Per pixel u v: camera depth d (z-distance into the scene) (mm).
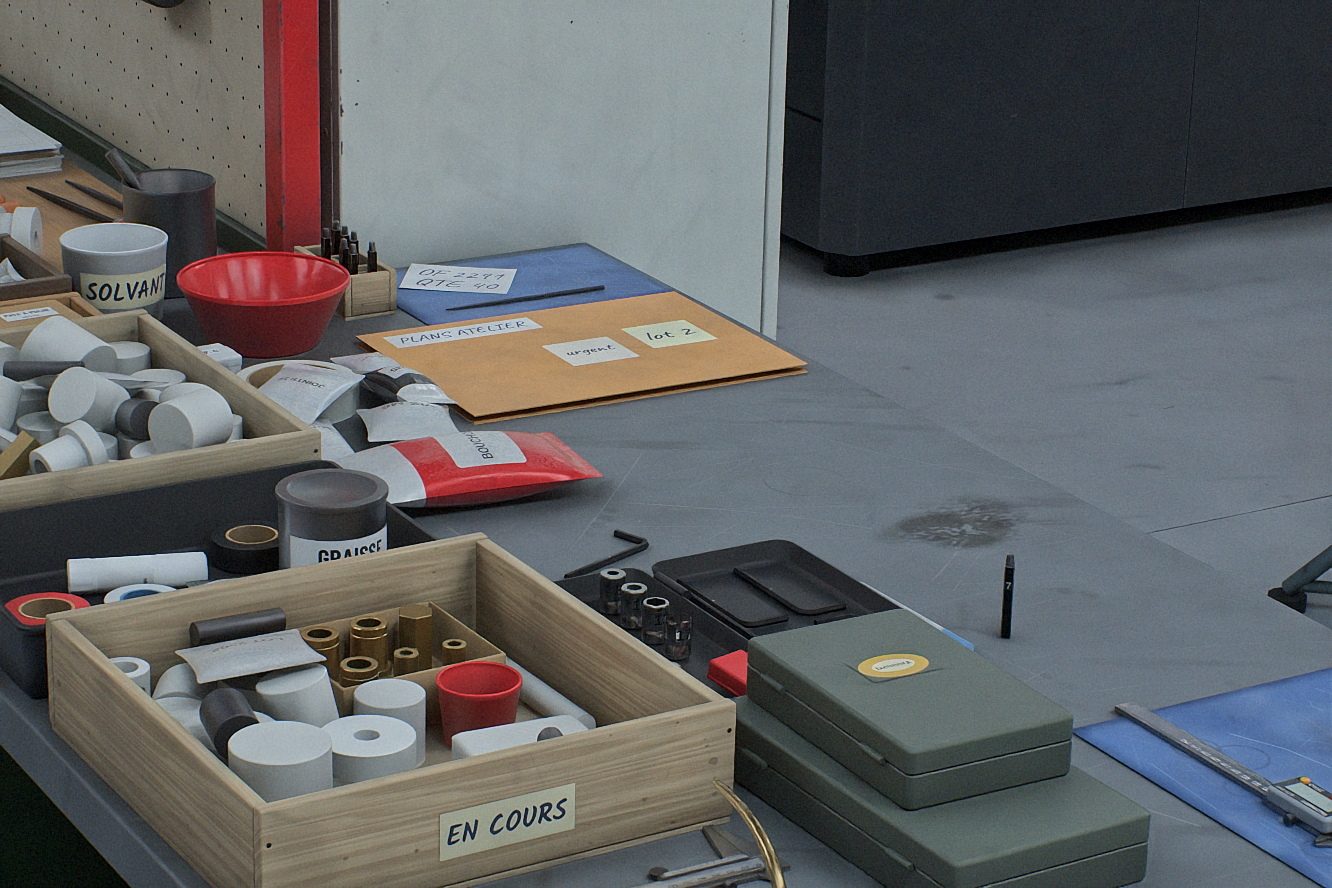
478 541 2247
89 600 2330
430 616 2195
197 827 1932
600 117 3198
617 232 3247
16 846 3209
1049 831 1925
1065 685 2237
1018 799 1964
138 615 2130
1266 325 5914
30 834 3213
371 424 2641
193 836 1940
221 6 3140
